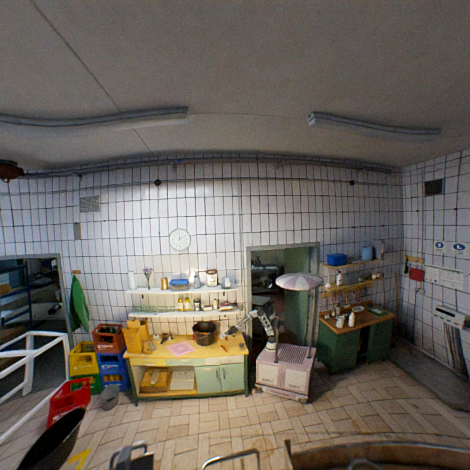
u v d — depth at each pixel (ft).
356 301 10.647
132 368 7.491
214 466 5.598
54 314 10.978
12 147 6.004
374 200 10.532
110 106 4.300
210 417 7.007
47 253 8.435
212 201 9.417
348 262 9.849
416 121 5.304
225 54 3.065
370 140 6.974
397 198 10.794
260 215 9.711
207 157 8.735
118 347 8.085
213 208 9.436
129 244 9.023
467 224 7.986
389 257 10.856
